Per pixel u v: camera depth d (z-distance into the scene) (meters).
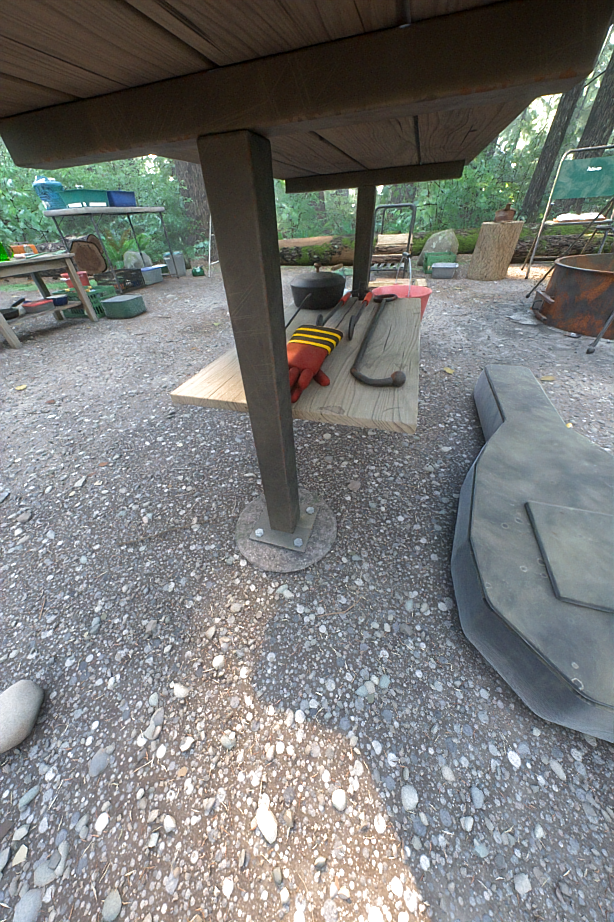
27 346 2.018
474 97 0.234
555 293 1.712
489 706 0.451
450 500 0.766
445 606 0.564
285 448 0.534
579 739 0.416
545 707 0.404
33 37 0.203
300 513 0.741
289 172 0.910
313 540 0.685
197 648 0.532
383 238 3.070
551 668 0.384
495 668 0.477
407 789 0.390
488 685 0.469
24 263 1.944
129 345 1.914
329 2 0.189
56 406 1.302
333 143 0.572
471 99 0.238
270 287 0.371
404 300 1.125
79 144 0.327
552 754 0.408
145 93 0.283
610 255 1.889
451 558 0.603
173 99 0.279
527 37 0.203
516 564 0.484
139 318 2.476
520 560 0.489
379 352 0.728
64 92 0.295
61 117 0.316
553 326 1.736
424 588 0.597
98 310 2.549
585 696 0.355
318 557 0.651
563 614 0.422
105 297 2.558
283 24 0.208
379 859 0.349
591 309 1.547
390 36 0.220
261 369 0.433
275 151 0.606
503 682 0.469
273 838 0.365
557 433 0.747
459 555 0.553
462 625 0.517
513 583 0.460
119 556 0.692
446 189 5.601
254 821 0.376
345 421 0.518
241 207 0.313
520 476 0.638
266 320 0.384
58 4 0.175
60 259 2.137
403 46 0.221
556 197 2.639
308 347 0.644
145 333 2.104
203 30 0.208
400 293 1.624
